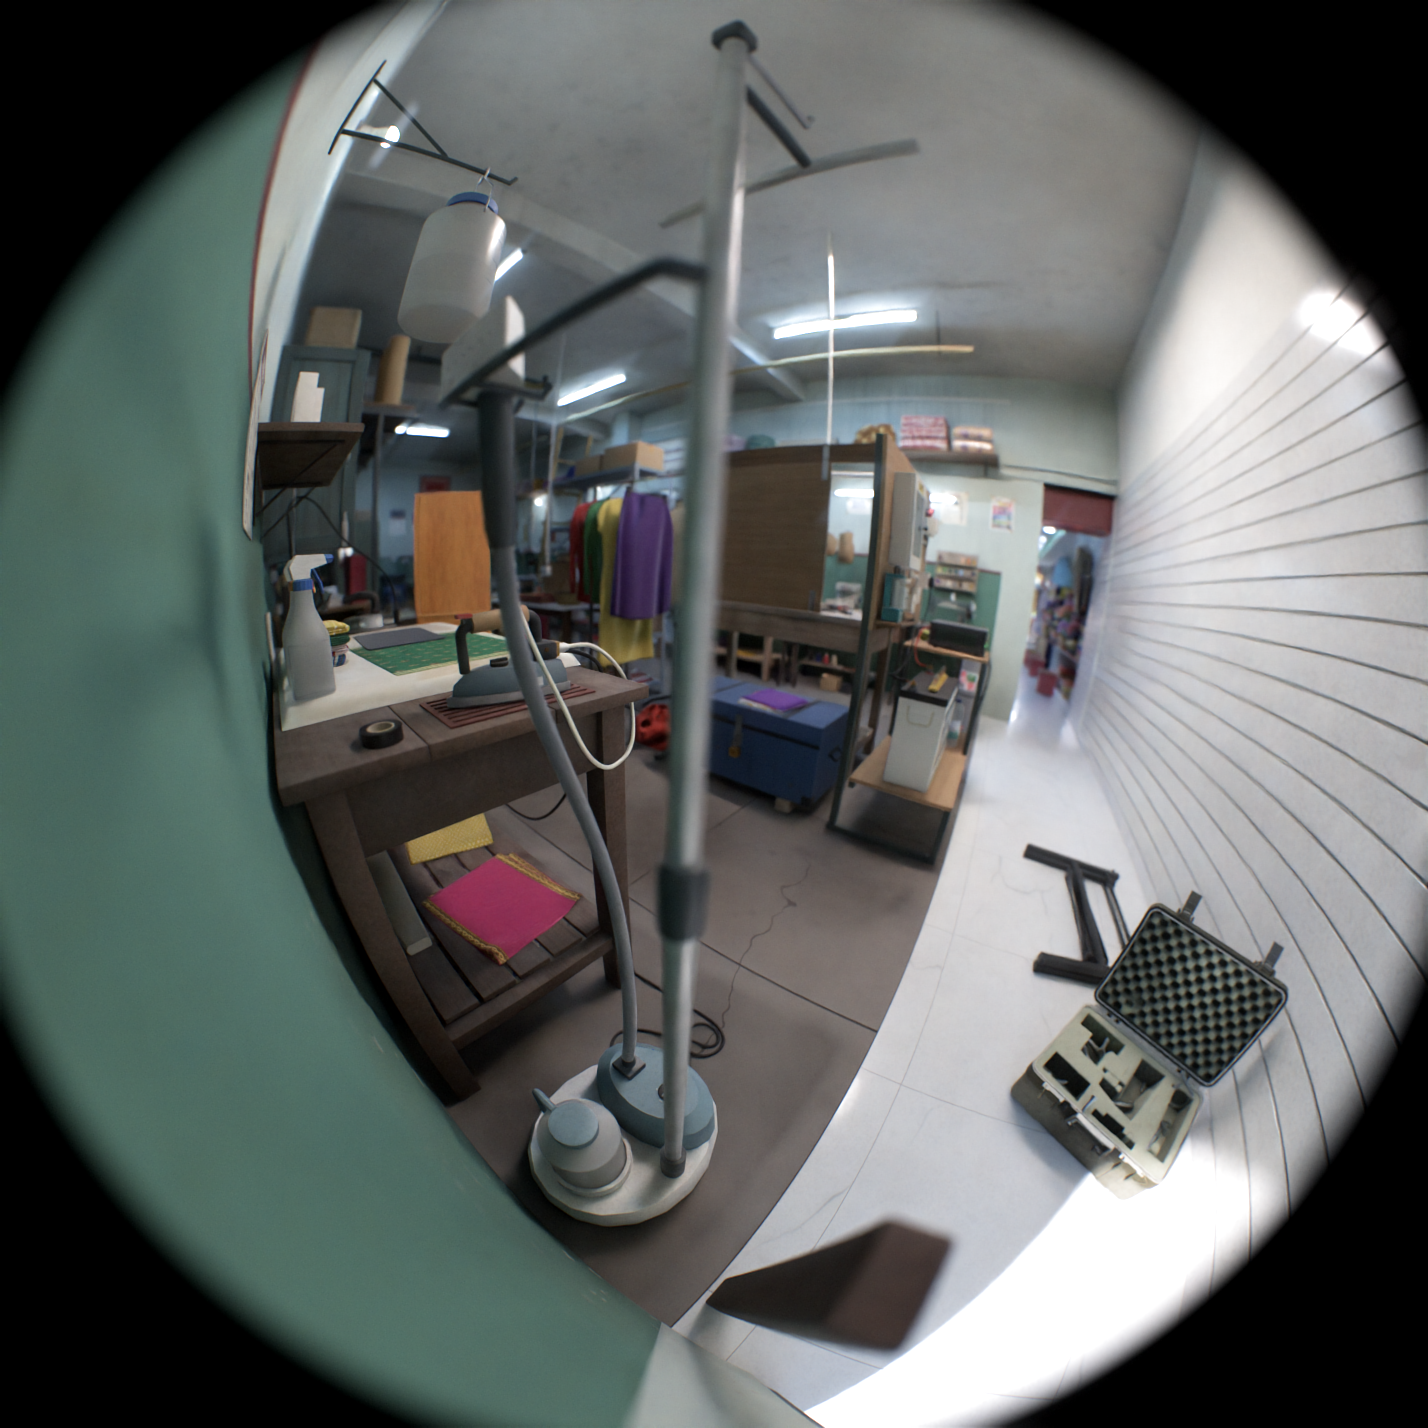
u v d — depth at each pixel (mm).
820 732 1775
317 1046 126
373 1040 312
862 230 1463
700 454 191
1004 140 532
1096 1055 603
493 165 920
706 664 226
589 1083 641
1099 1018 656
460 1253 78
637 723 2551
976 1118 598
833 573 4249
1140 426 1718
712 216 145
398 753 465
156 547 78
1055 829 1764
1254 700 707
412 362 2892
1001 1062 724
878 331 2580
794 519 2151
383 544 6359
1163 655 1528
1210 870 776
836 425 3810
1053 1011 828
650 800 1995
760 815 1923
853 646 2117
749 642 5035
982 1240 321
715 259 155
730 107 108
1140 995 597
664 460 5160
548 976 809
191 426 97
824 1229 424
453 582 1603
